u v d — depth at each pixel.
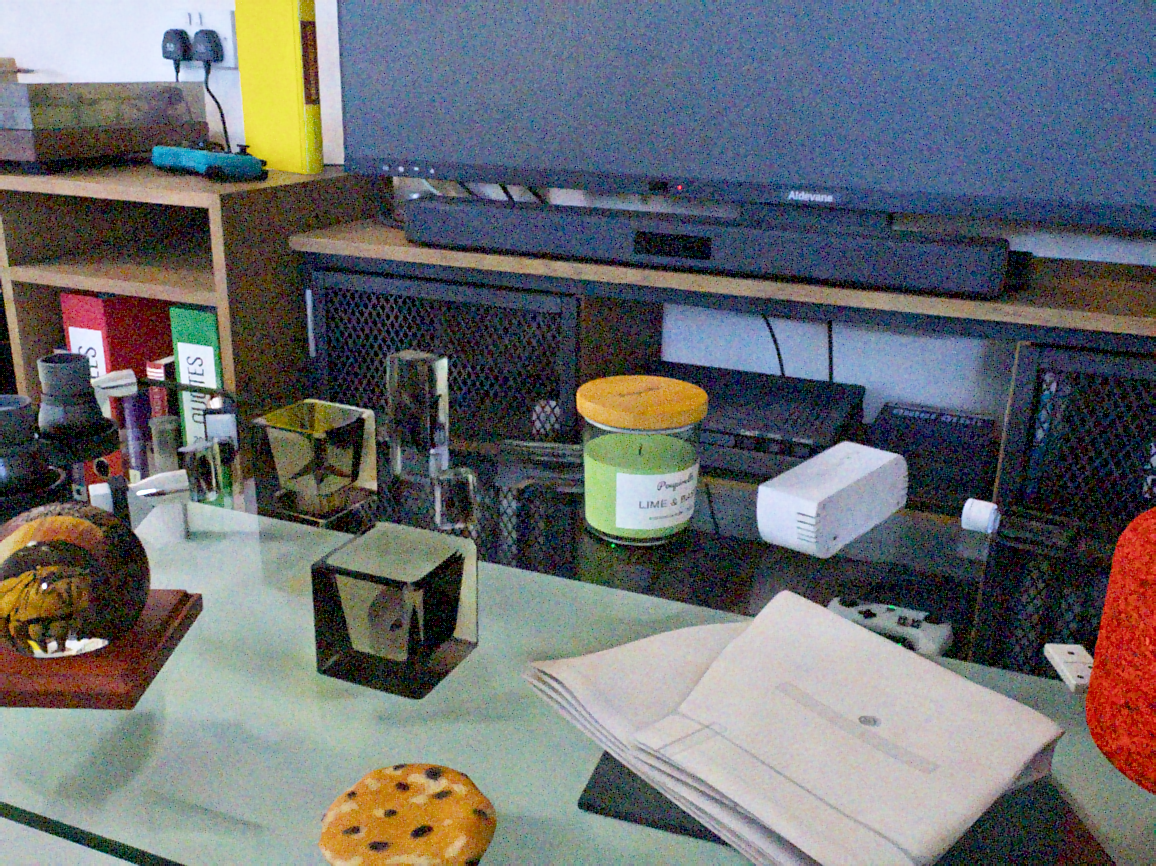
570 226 1.284
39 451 0.896
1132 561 0.563
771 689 0.624
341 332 1.561
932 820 0.521
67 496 0.914
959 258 1.131
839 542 0.854
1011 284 1.194
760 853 0.522
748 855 0.526
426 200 1.356
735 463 1.324
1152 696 0.555
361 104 1.490
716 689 0.624
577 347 1.337
